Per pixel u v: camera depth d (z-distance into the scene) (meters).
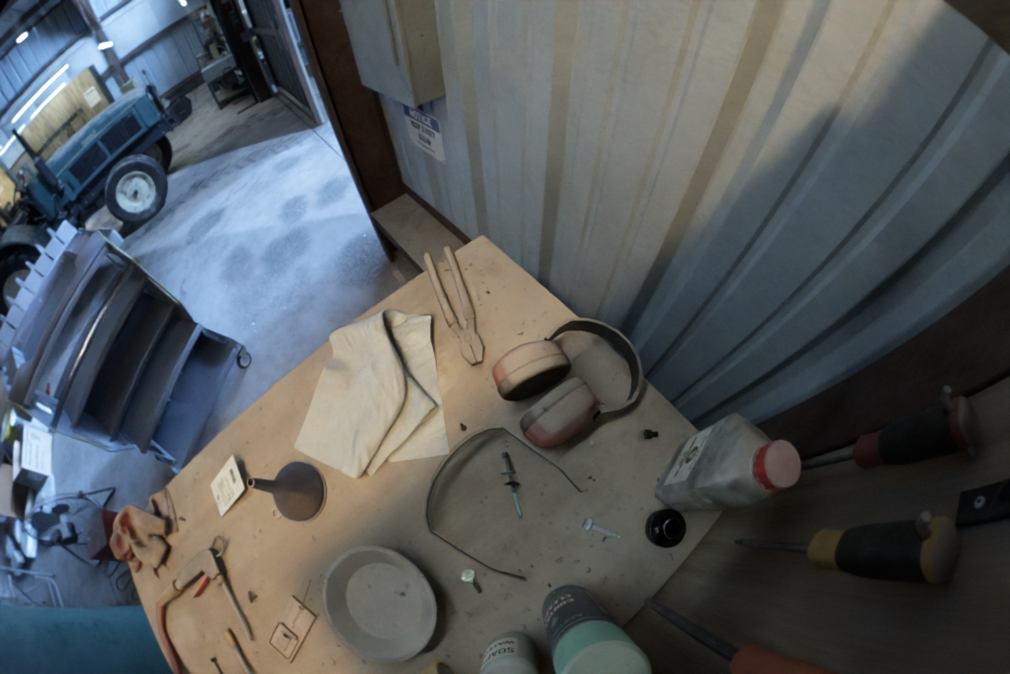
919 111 0.144
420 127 0.953
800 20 0.193
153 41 2.992
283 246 1.807
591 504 0.407
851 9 0.131
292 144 2.425
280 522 0.376
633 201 0.563
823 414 0.378
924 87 0.124
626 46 0.363
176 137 3.147
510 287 0.552
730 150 0.388
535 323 0.523
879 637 0.083
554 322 0.524
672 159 0.445
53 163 0.948
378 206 1.473
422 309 0.531
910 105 0.148
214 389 1.214
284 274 1.703
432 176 1.170
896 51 0.125
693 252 0.562
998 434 0.079
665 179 0.480
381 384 0.429
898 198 0.219
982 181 0.119
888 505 0.149
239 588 0.322
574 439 0.445
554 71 0.482
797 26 0.201
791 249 0.379
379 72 0.705
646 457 0.434
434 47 0.611
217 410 1.325
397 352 0.493
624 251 0.675
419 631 0.311
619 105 0.446
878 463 0.162
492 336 0.512
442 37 0.594
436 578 0.361
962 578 0.058
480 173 0.932
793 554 0.212
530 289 0.551
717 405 0.723
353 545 0.372
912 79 0.130
